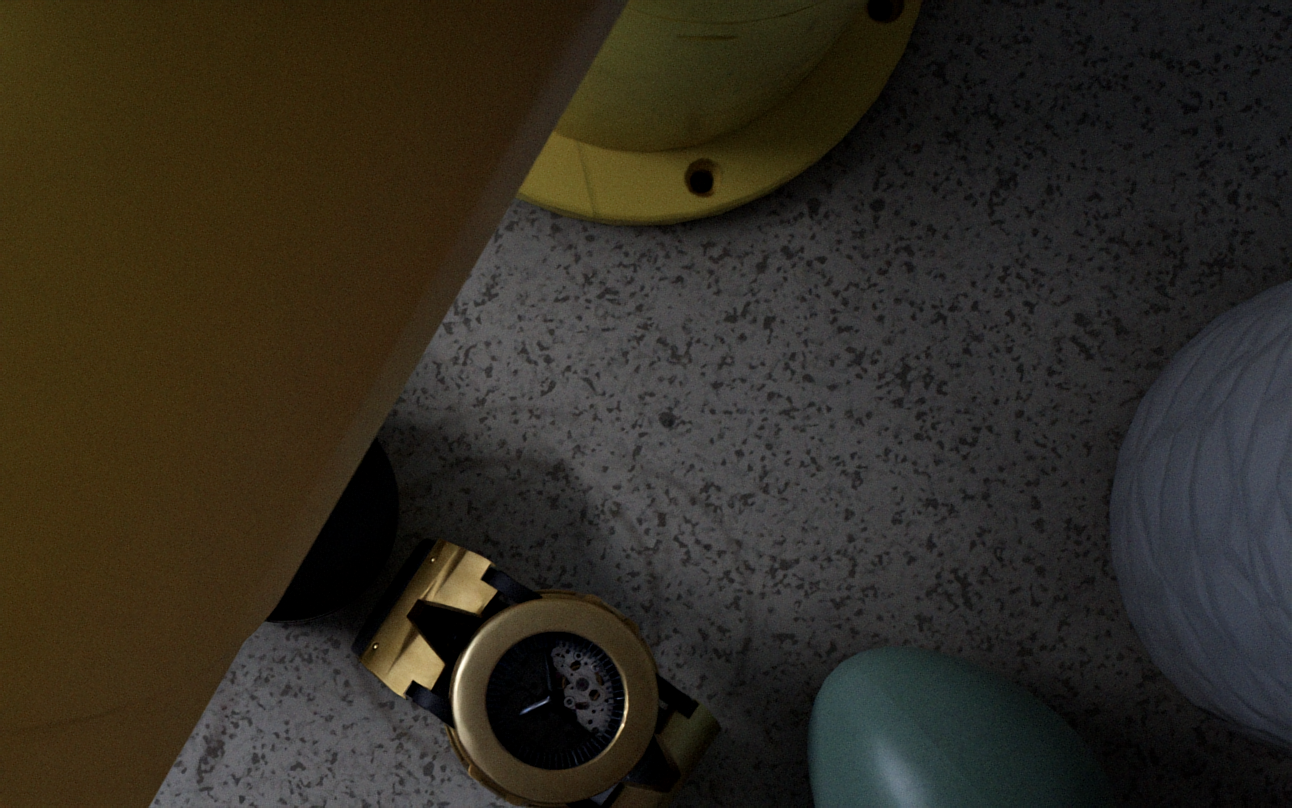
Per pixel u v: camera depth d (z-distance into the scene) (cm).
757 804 73.8
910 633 73.5
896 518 73.5
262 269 15.1
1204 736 73.0
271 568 17.7
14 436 15.2
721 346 73.8
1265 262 72.8
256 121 14.3
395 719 74.4
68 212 14.4
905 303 73.4
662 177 72.8
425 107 14.9
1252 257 72.8
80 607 16.4
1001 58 73.2
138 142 14.2
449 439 74.3
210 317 15.2
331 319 15.8
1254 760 73.0
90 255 14.6
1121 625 73.2
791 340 73.7
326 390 16.4
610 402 74.0
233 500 16.5
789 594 73.7
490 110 15.4
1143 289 73.0
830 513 73.6
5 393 15.0
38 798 17.7
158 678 17.5
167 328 15.1
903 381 73.5
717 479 73.8
